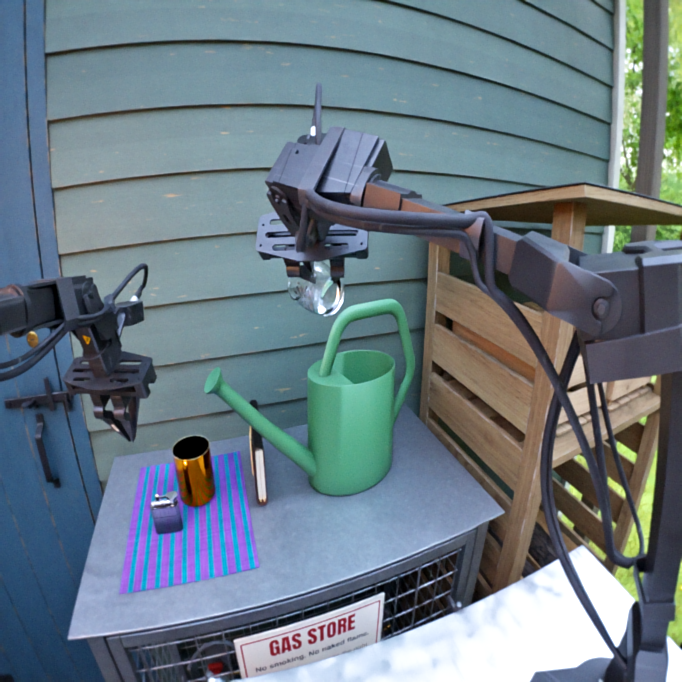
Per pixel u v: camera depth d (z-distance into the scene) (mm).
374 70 865
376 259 990
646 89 936
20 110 609
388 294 1030
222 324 892
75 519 860
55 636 910
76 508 854
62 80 632
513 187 1098
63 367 770
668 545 204
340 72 839
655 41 870
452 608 770
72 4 599
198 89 741
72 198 702
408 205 285
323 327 983
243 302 900
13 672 881
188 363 887
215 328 888
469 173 1023
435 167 982
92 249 745
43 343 342
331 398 704
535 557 1171
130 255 779
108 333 451
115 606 500
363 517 706
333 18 798
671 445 196
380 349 1063
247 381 948
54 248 706
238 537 651
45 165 658
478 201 729
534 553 1179
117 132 705
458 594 757
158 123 733
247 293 891
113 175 720
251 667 603
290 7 761
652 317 173
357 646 685
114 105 685
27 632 873
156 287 814
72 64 633
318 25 791
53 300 361
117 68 670
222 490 760
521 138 1067
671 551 203
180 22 689
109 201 734
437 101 938
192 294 846
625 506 1008
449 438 986
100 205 728
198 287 848
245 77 770
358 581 631
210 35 717
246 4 728
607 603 450
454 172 1005
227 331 899
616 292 185
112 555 585
